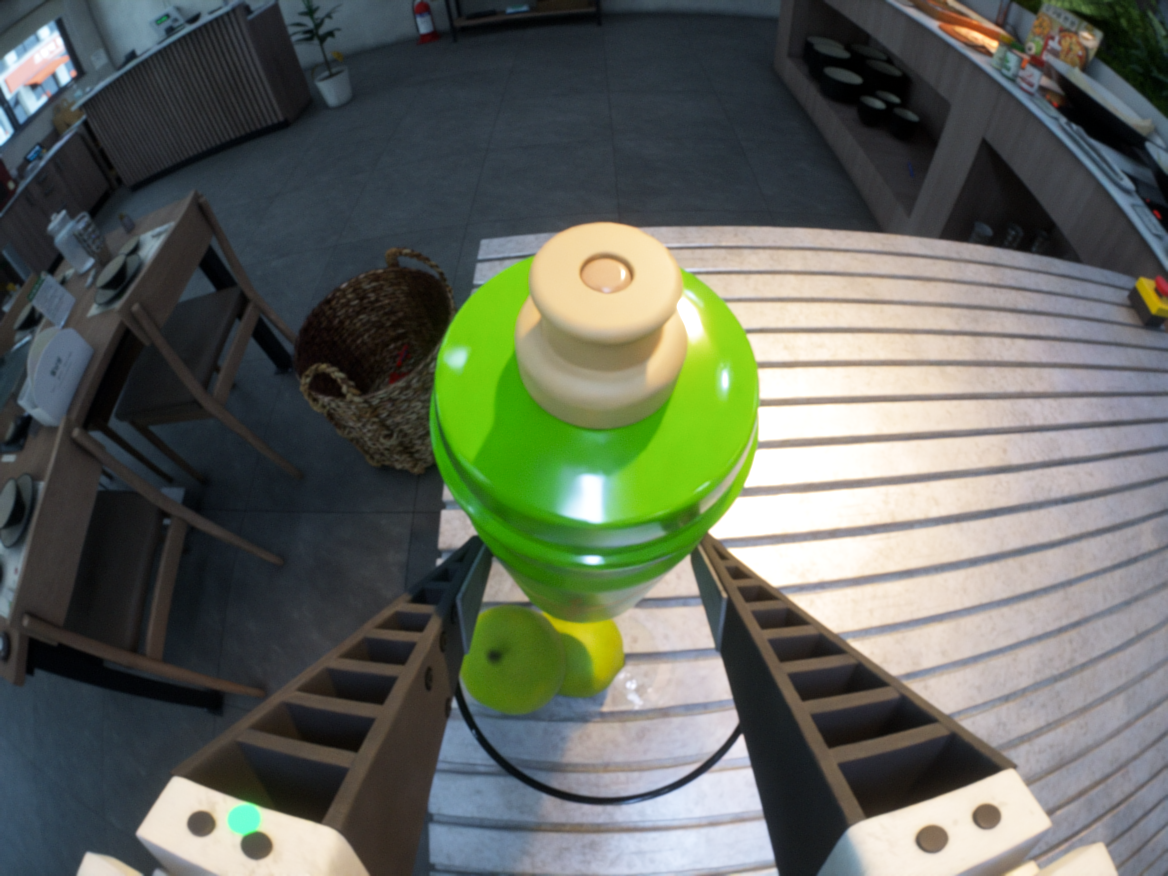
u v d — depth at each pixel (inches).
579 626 13.20
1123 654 12.48
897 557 16.05
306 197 87.53
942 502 16.85
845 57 81.06
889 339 20.63
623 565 3.91
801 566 16.26
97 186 108.67
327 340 51.03
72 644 21.92
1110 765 10.30
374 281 51.25
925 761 2.28
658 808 12.87
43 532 20.77
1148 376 18.90
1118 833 8.40
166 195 103.67
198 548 52.40
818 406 19.18
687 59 108.60
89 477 26.01
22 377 26.73
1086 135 28.66
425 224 77.82
